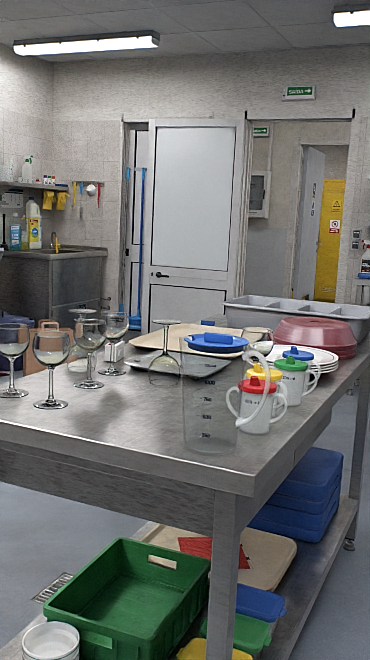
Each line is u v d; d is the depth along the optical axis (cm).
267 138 712.8
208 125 546.0
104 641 165.6
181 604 164.3
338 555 258.2
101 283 622.2
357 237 513.7
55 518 277.4
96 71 592.4
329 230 1000.1
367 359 207.2
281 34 477.0
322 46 503.5
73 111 608.2
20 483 139.6
